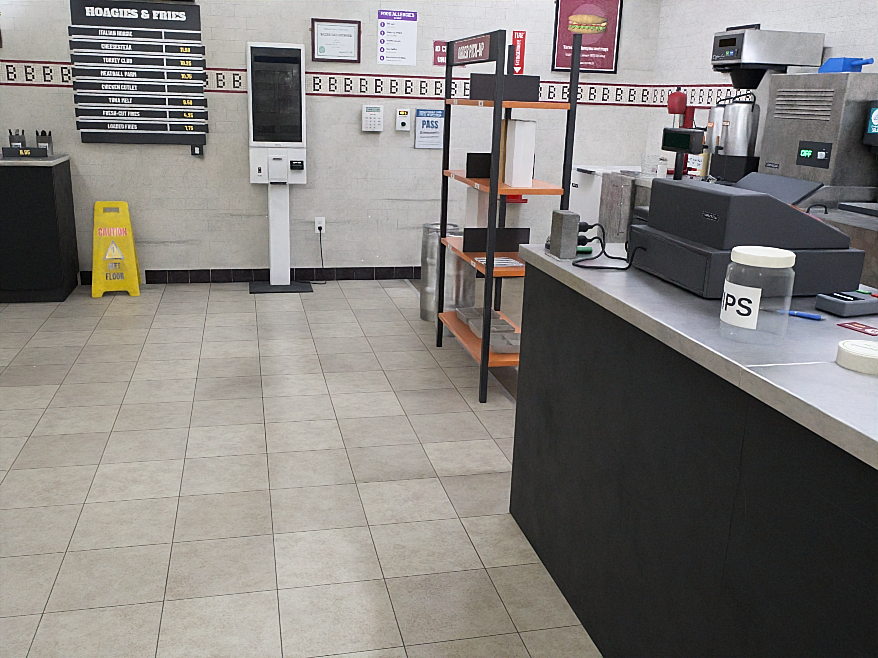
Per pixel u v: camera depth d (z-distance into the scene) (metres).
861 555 1.162
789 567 1.319
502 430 3.425
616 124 6.232
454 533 2.602
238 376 3.966
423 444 3.261
